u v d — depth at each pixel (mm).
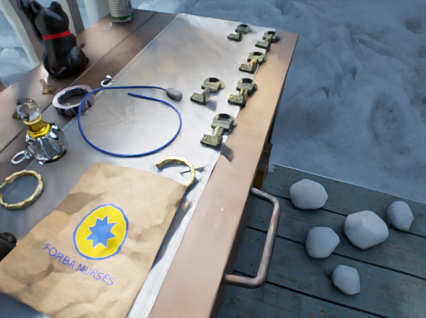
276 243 840
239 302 731
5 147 373
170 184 313
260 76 491
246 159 365
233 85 470
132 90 455
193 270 272
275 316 710
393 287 755
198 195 326
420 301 733
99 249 280
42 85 460
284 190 965
